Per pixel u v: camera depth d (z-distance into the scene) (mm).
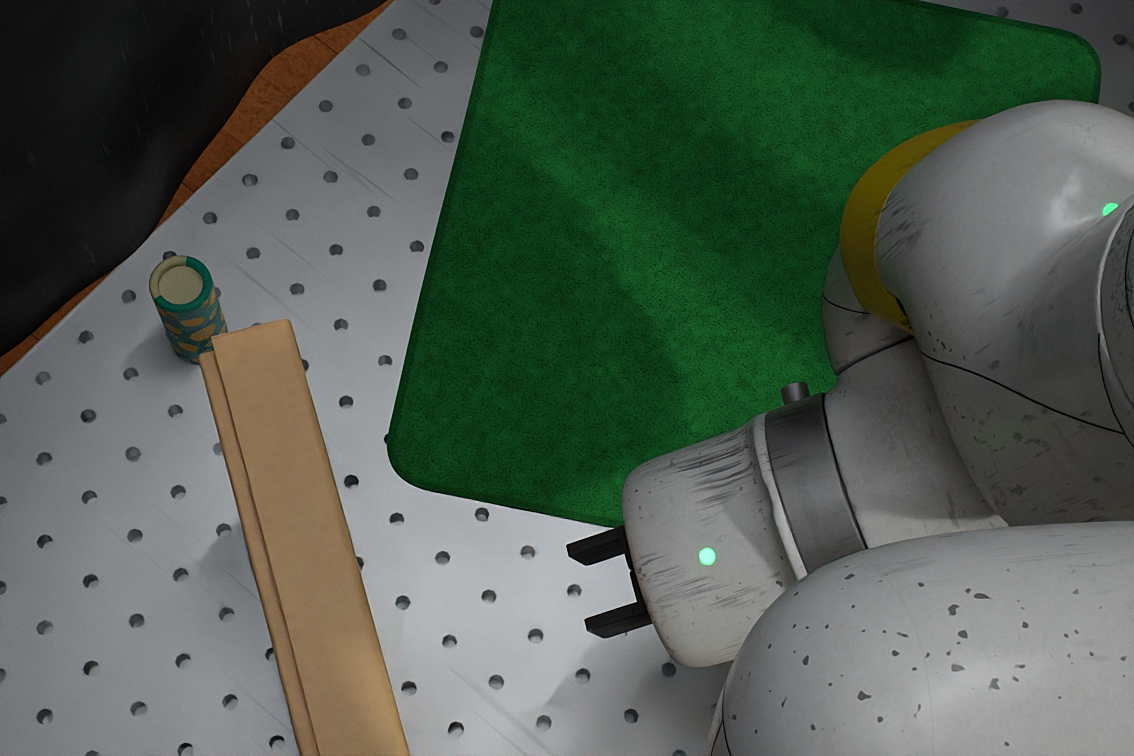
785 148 821
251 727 719
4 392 756
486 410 768
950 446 533
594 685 735
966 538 313
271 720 720
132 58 677
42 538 741
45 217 701
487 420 767
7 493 743
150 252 782
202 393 763
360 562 754
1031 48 848
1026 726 282
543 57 826
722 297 794
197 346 744
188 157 787
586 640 741
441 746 722
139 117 710
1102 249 381
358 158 805
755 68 833
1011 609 292
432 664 733
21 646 723
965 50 845
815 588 310
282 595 535
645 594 573
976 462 465
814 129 825
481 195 801
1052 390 406
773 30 840
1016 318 430
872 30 844
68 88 641
